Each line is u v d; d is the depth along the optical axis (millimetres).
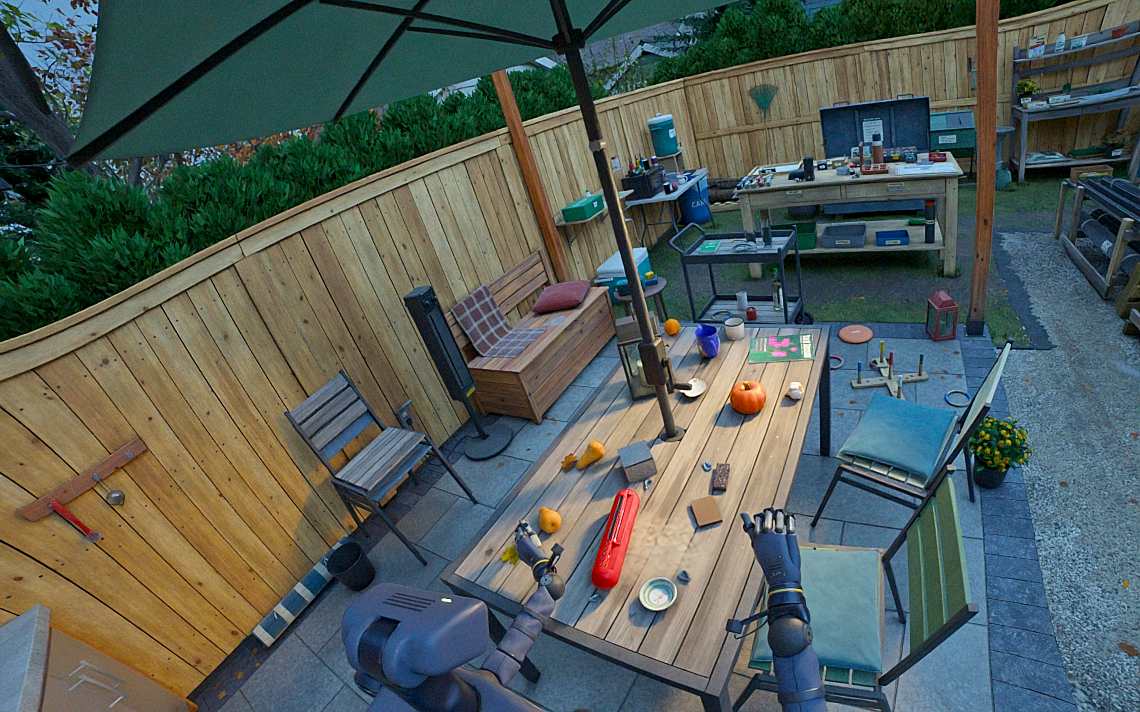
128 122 714
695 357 2081
